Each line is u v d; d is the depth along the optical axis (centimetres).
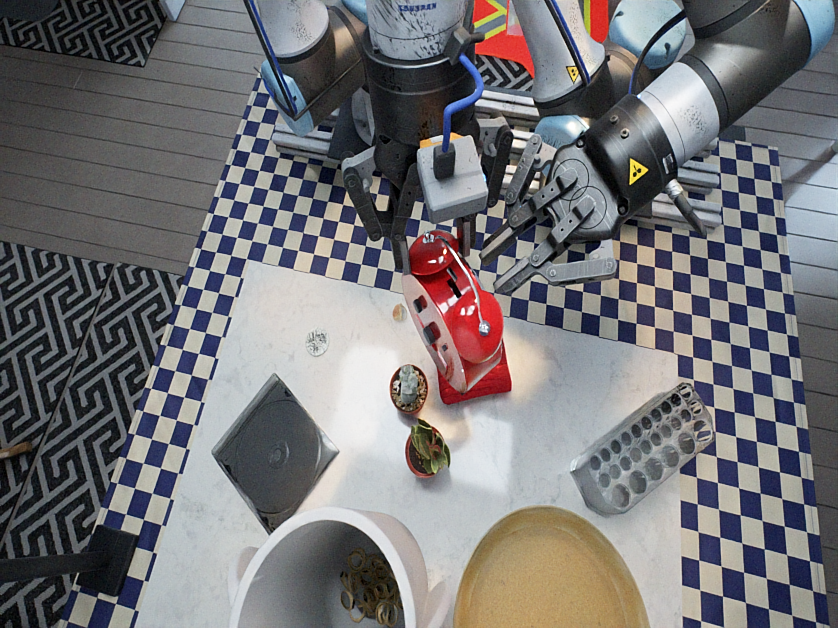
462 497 59.8
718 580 55.8
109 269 155.4
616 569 55.1
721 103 34.6
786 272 68.7
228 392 65.6
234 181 77.7
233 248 73.4
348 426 63.4
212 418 64.4
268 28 51.6
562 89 49.5
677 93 35.1
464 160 26.1
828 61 174.5
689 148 35.9
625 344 65.8
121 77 184.8
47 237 161.1
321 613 49.2
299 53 52.3
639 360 65.0
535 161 41.6
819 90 170.2
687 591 55.5
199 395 65.7
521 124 78.7
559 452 61.3
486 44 182.2
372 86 28.3
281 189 76.8
